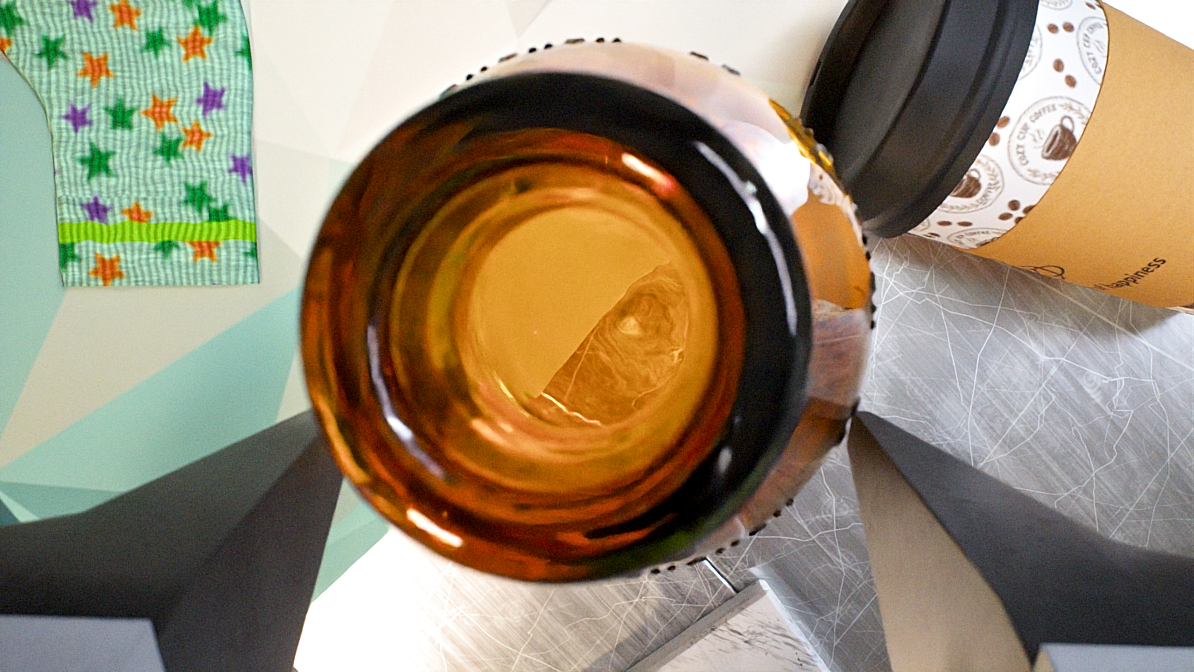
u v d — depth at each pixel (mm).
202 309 326
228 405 329
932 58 237
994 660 87
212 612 91
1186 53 260
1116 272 273
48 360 327
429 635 337
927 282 329
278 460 114
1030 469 335
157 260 321
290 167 322
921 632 107
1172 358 332
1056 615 85
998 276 329
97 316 326
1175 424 334
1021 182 252
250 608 101
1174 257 265
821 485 334
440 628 337
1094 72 245
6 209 323
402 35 319
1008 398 332
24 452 330
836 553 336
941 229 272
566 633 338
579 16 319
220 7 313
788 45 321
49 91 316
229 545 94
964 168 246
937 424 333
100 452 330
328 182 323
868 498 129
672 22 320
